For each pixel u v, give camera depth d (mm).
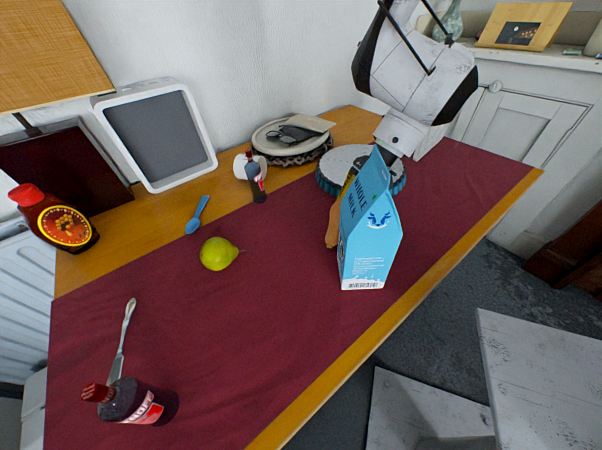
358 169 521
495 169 689
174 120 669
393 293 433
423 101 322
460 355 982
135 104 594
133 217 631
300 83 952
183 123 688
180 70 686
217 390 343
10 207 622
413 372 949
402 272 463
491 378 313
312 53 913
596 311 1076
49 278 624
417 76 311
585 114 878
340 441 818
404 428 823
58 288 484
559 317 1066
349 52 1017
